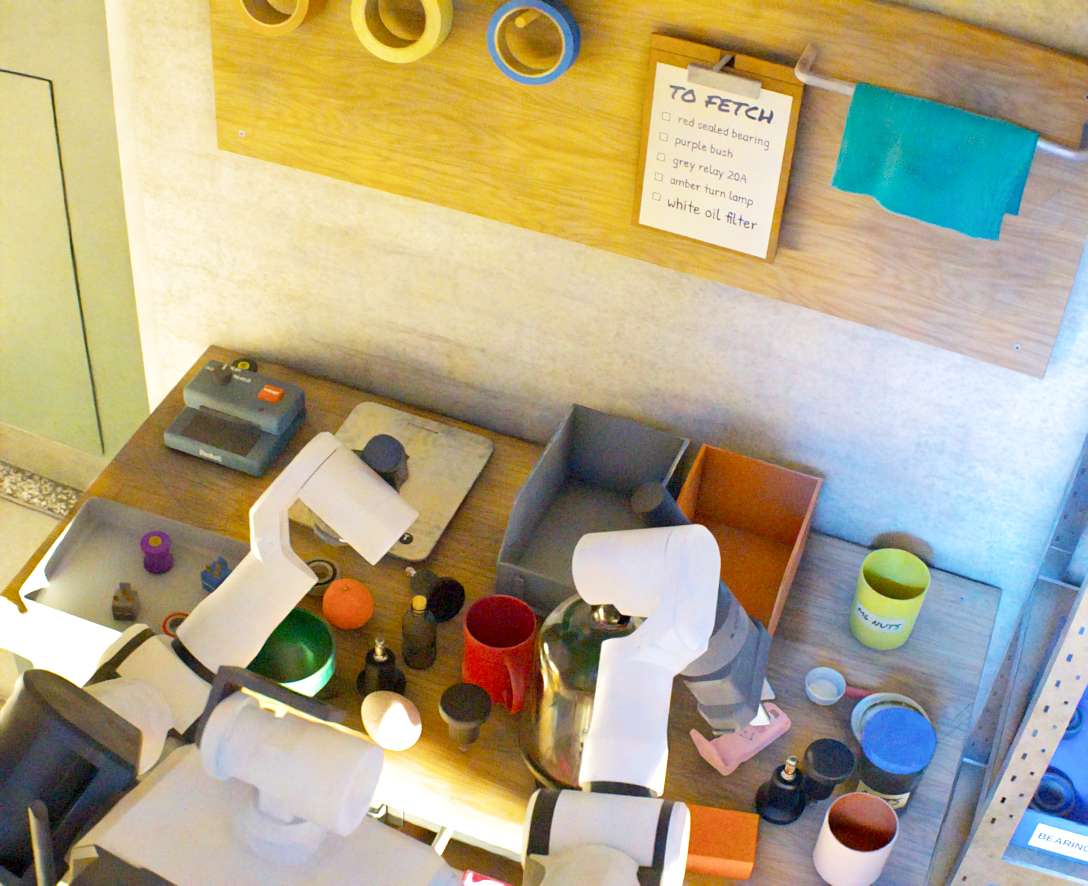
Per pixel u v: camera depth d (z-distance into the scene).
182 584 1.915
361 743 1.053
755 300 1.867
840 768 1.661
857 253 1.747
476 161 1.868
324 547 1.978
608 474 2.059
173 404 2.156
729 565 1.985
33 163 2.246
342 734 1.059
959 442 1.879
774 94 1.639
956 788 2.163
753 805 1.726
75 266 2.358
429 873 1.109
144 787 1.148
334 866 1.101
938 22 1.531
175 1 1.902
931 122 1.524
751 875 1.659
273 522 1.463
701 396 1.991
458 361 2.111
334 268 2.090
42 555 1.940
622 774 1.330
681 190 1.761
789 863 1.671
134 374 2.463
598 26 1.689
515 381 2.095
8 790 1.145
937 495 1.943
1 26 2.102
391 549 1.952
